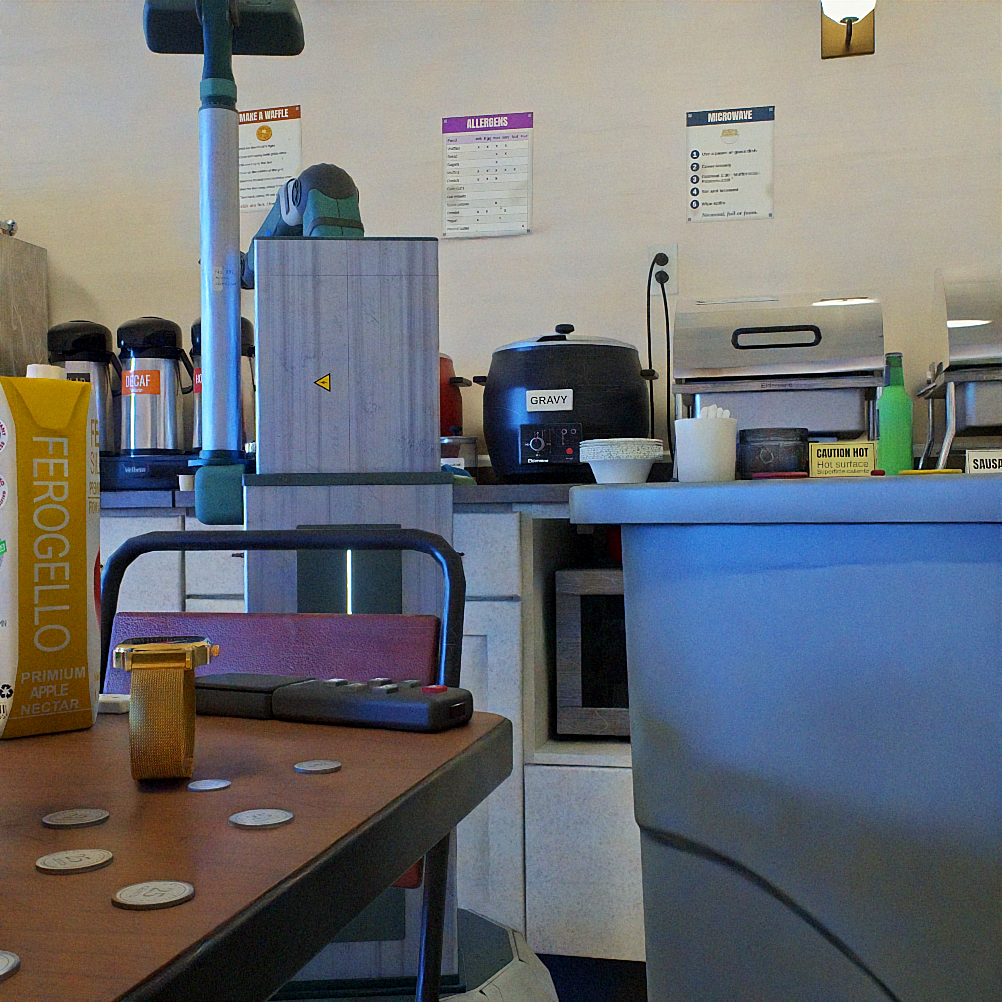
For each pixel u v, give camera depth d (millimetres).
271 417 1565
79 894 378
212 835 445
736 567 636
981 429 2221
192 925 347
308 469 1567
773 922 631
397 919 1550
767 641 623
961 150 2568
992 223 2552
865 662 586
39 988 303
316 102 2913
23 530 641
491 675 2109
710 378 2579
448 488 1564
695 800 657
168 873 398
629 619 693
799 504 594
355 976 1547
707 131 2691
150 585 2265
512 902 2096
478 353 2813
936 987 565
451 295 2829
